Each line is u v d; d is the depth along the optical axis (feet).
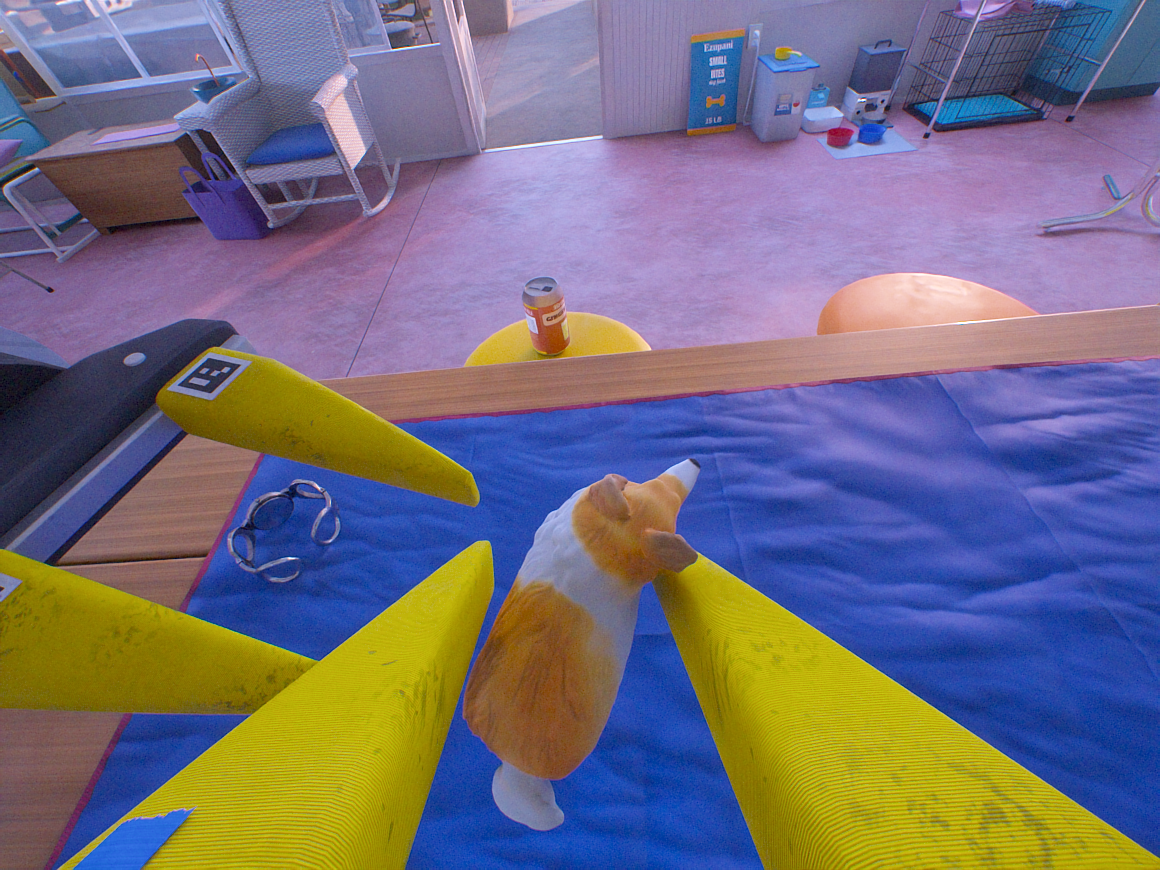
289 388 0.460
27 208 11.349
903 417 1.020
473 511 0.977
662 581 0.331
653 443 1.044
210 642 0.315
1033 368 1.071
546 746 0.291
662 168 9.057
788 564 0.837
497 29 19.225
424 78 9.511
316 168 7.832
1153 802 0.593
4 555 0.358
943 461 0.940
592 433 1.081
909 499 0.894
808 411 1.058
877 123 9.165
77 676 0.301
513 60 16.007
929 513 0.872
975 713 0.671
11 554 0.361
